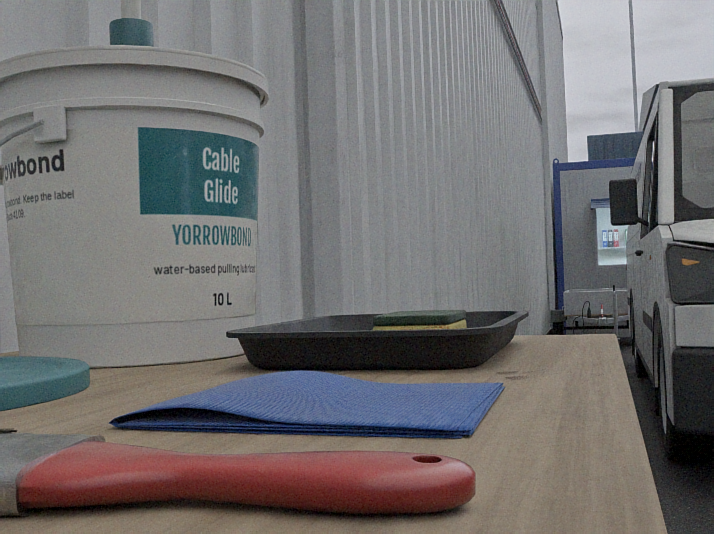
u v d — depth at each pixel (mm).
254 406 367
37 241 669
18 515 228
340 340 574
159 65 655
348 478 217
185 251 676
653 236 3981
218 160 698
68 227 657
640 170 5878
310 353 584
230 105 709
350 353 575
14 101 676
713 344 3152
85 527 219
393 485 215
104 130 651
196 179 682
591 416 361
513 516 216
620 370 523
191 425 360
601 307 8773
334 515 223
